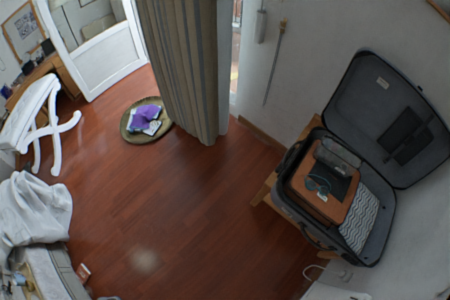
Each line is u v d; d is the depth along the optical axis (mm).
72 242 857
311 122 830
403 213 431
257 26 689
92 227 955
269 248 931
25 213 496
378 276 329
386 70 405
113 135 1402
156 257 894
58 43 930
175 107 1146
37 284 281
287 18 601
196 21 503
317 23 520
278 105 1037
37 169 1148
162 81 998
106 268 802
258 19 655
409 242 286
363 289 349
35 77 1034
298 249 909
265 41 781
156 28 650
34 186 691
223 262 892
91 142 1363
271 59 839
